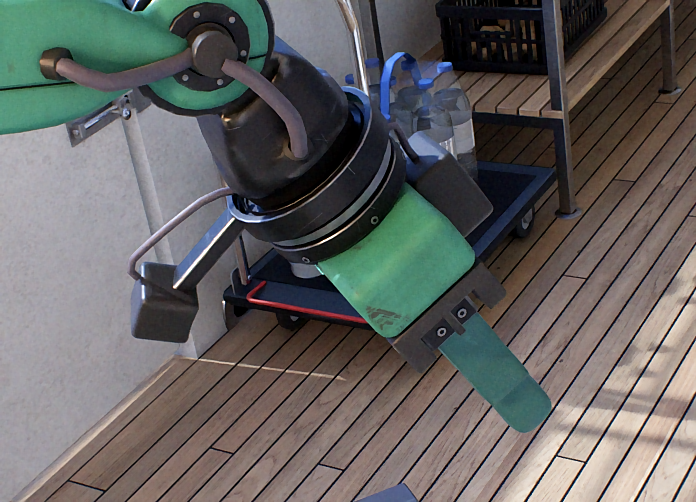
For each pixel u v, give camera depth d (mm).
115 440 2629
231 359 2821
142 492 2470
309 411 2611
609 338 2666
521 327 2754
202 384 2755
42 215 2425
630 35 3333
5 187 2338
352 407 2599
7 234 2357
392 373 2680
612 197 3180
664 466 2300
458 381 2619
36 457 2497
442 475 2374
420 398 2589
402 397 2602
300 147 471
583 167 3342
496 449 2414
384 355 2744
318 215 490
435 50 3458
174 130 2676
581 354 2633
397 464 2422
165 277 534
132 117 2580
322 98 481
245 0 454
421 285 492
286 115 460
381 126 502
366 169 491
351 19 2266
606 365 2587
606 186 3237
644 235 3000
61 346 2515
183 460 2536
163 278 533
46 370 2489
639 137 3441
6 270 2367
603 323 2716
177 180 2706
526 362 2639
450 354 537
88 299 2562
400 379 2657
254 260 2978
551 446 2397
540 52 3164
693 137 3394
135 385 2719
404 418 2541
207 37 440
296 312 2665
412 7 3435
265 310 2709
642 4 3514
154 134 2625
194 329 2822
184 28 446
